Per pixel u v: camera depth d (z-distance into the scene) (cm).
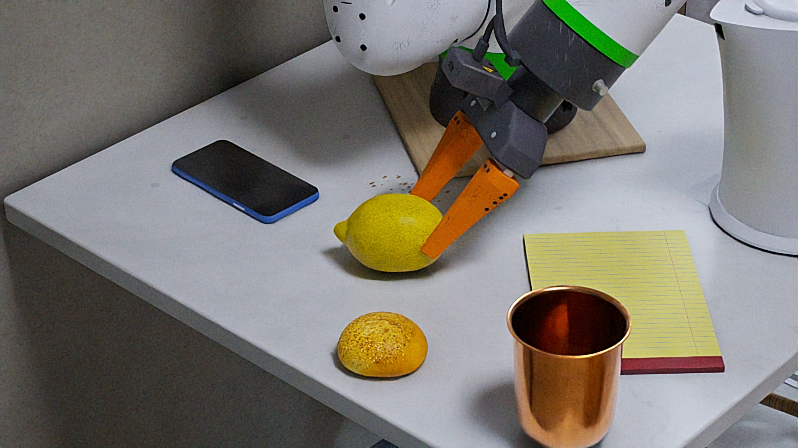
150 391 202.6
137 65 182.5
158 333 200.0
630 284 158.7
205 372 208.7
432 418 144.0
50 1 170.9
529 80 154.5
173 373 204.4
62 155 179.3
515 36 153.8
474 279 160.8
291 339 153.5
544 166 177.6
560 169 177.1
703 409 144.4
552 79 151.5
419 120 183.9
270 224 169.3
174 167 177.1
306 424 227.7
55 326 187.4
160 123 186.4
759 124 158.1
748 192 163.1
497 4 156.5
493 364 150.0
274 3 194.5
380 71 162.8
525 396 136.6
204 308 157.6
